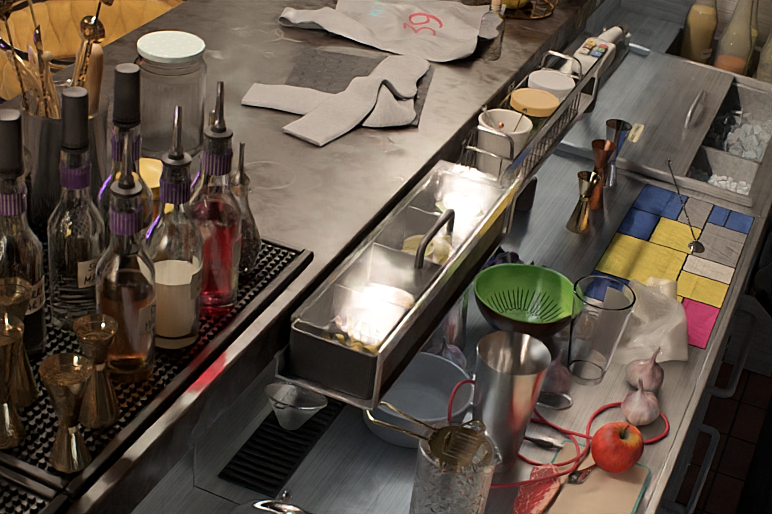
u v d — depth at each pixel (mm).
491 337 1613
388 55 2015
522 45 2118
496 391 1564
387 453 1656
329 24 2050
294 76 1896
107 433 1169
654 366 1818
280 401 1672
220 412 1305
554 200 2292
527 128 1836
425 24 2128
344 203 1598
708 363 1910
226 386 1299
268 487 1563
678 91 2746
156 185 1364
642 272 2112
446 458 1444
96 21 1237
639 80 2771
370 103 1799
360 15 2117
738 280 2129
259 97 1814
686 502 2809
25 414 1181
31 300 1207
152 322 1214
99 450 1153
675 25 3160
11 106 1729
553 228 2205
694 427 2115
